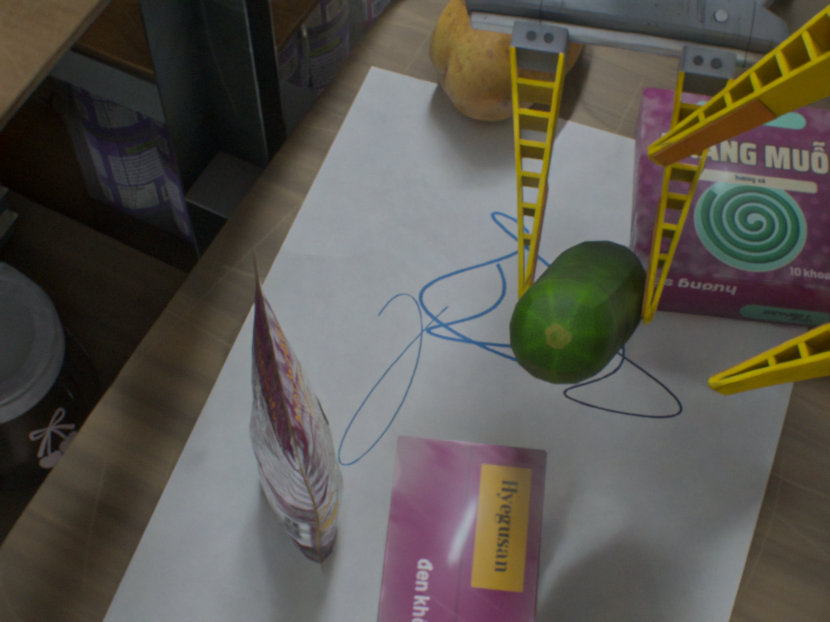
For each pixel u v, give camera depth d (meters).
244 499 0.760
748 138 0.824
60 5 0.701
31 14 0.699
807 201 0.803
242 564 0.742
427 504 0.595
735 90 0.570
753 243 0.789
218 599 0.732
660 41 0.633
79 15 0.698
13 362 0.884
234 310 0.817
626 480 0.766
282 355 0.653
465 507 0.595
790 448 0.777
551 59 0.637
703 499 0.761
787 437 0.780
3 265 0.922
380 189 0.858
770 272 0.780
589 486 0.765
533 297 0.533
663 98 0.838
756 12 0.618
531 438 0.778
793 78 0.551
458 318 0.814
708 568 0.742
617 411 0.786
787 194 0.805
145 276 1.048
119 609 0.729
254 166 0.885
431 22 0.924
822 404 0.790
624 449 0.775
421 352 0.804
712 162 0.815
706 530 0.752
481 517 0.593
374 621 0.727
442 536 0.588
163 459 0.771
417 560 0.583
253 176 0.882
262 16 0.797
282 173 0.864
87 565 0.741
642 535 0.751
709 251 0.786
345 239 0.840
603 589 0.736
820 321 0.804
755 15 0.617
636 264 0.634
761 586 0.737
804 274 0.779
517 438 0.778
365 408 0.787
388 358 0.802
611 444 0.777
